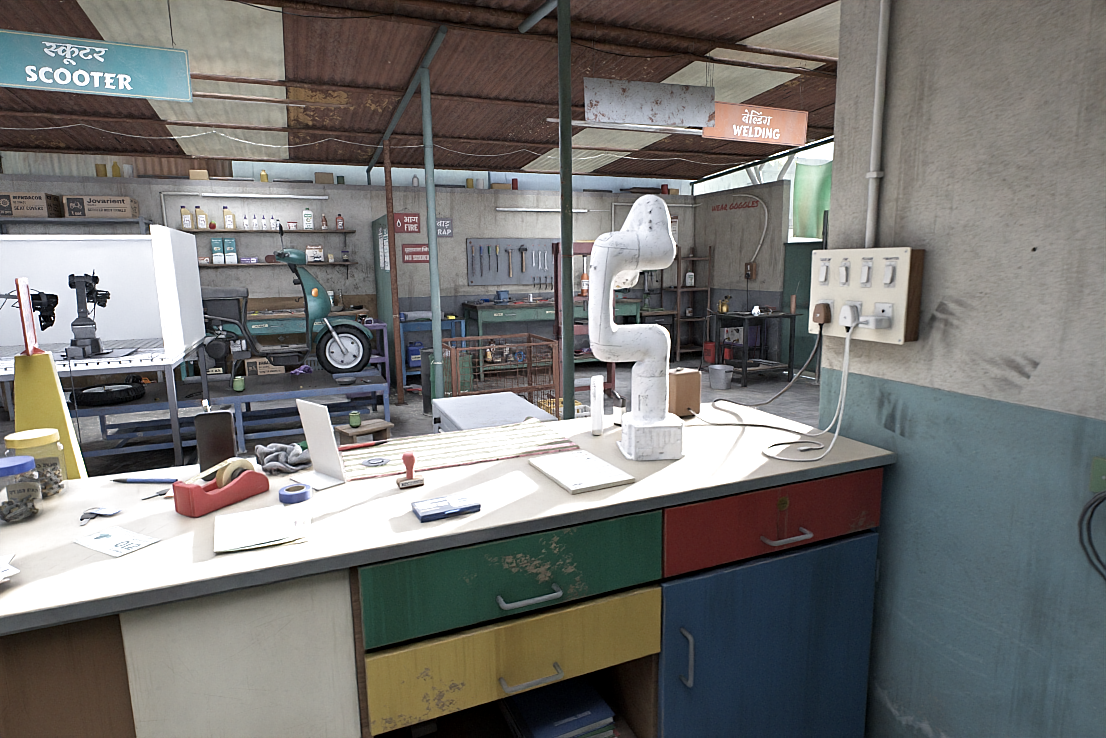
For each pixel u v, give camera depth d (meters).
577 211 7.873
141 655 0.860
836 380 1.531
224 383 4.912
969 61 1.179
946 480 1.287
